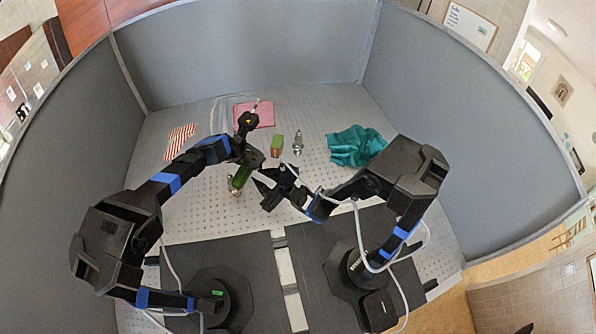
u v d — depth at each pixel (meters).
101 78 0.499
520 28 0.398
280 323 0.444
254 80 0.985
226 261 0.528
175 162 0.289
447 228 0.645
